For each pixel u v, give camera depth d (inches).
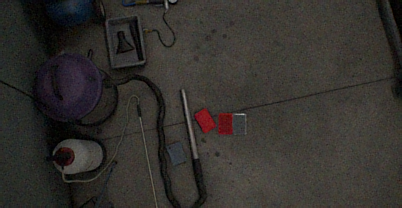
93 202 70.98
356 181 74.18
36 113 64.63
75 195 73.33
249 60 77.76
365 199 73.66
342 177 74.28
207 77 77.14
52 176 65.99
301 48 78.25
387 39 78.73
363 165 74.67
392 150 75.17
